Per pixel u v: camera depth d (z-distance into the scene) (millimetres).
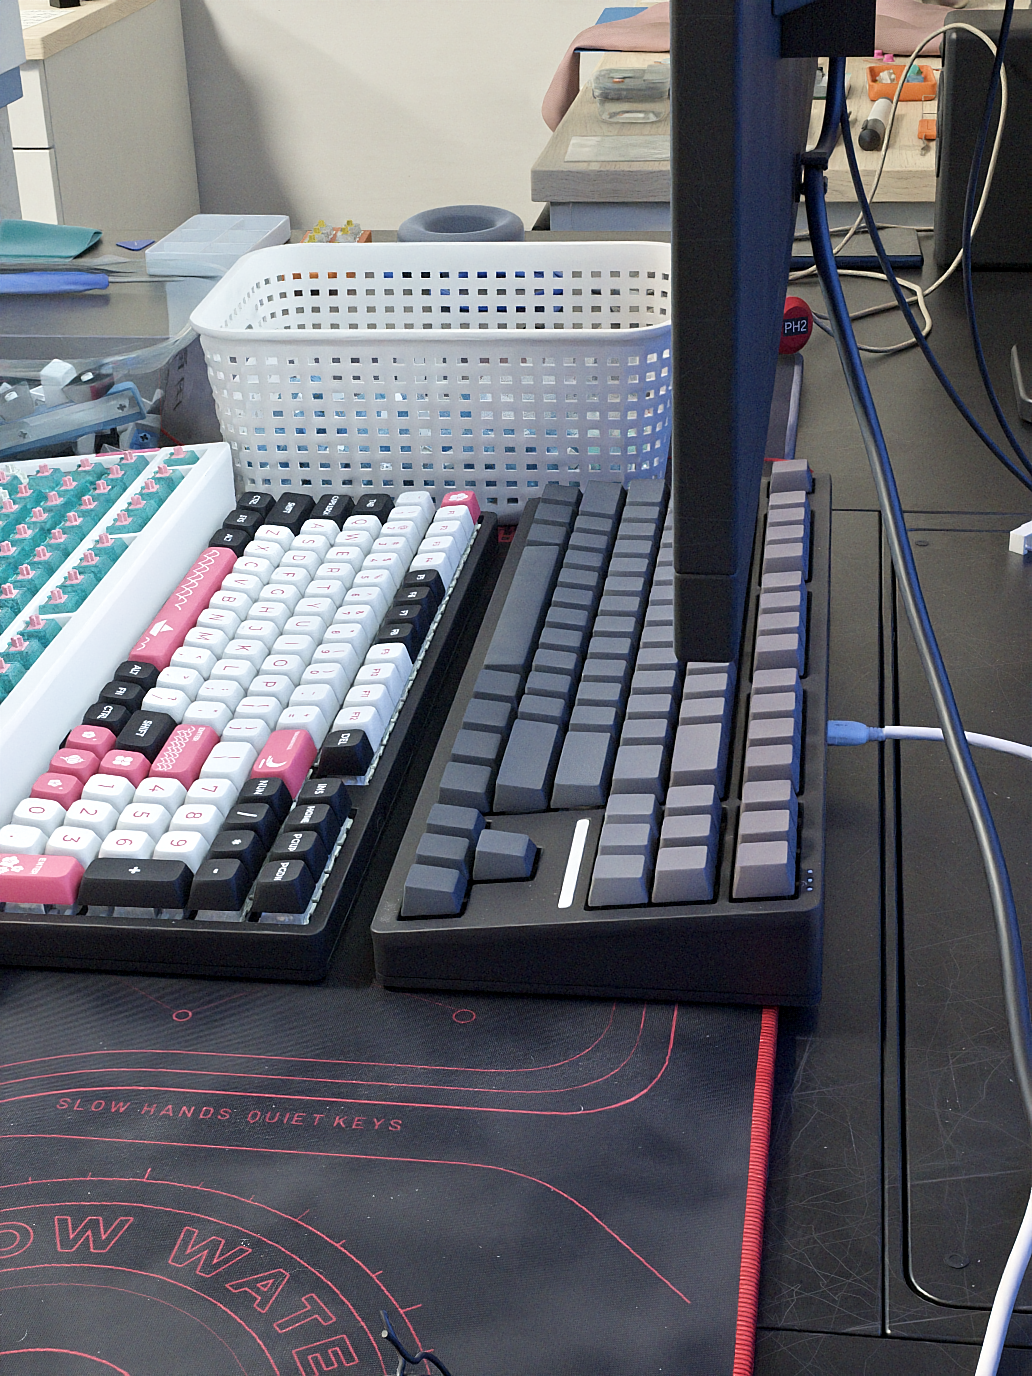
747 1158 577
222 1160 584
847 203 1676
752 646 791
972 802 622
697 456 416
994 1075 618
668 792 677
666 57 2112
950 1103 607
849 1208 568
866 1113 604
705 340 406
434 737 805
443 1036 632
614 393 951
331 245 1083
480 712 754
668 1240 549
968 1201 569
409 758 776
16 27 1649
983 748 797
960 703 831
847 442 1100
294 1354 517
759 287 487
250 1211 565
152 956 662
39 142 2421
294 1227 558
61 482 978
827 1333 528
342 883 677
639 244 1064
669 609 812
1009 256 1368
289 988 658
